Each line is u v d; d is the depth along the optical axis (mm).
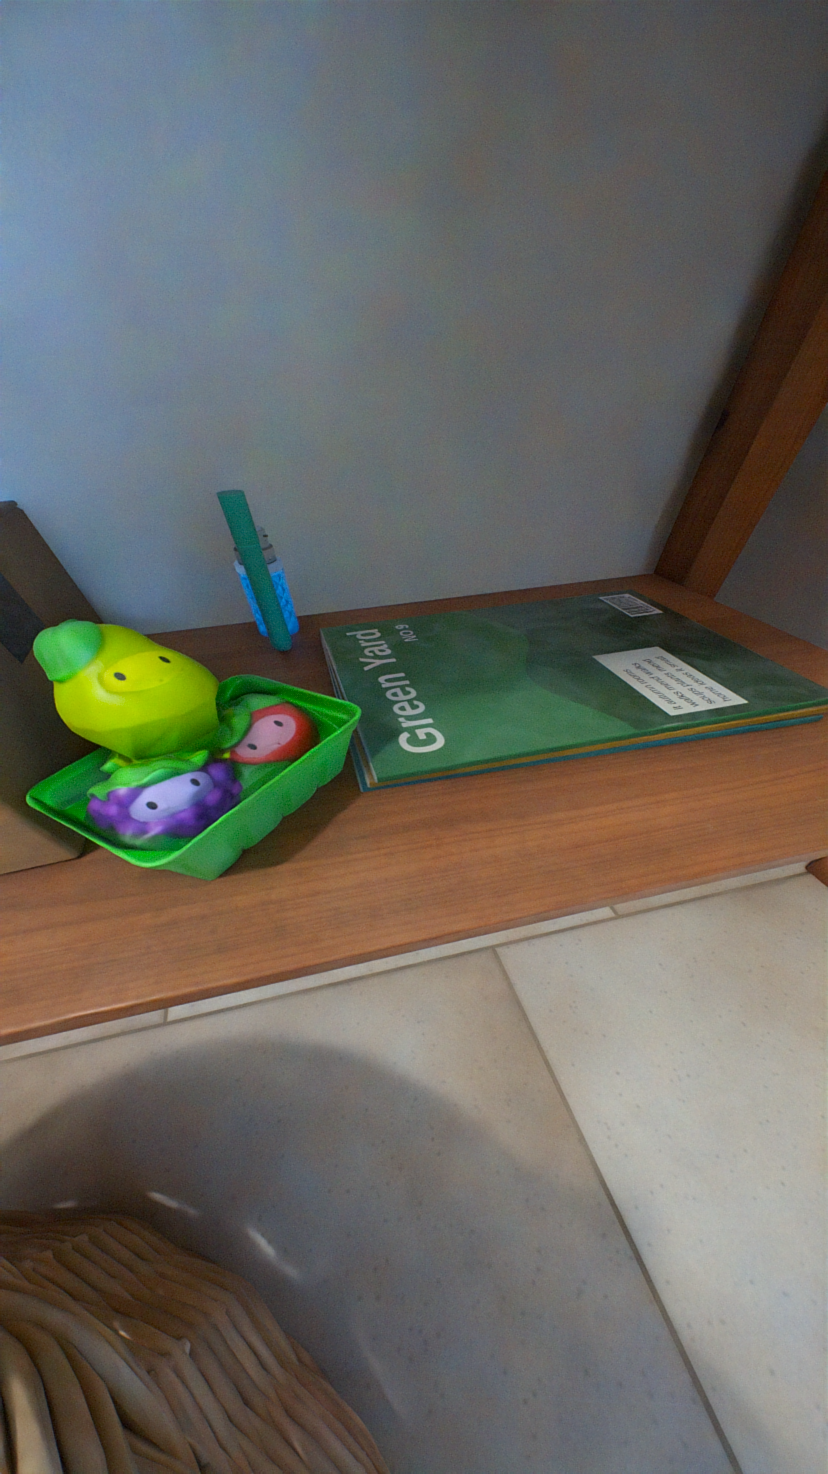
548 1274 216
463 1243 225
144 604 385
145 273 242
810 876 376
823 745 238
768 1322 203
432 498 368
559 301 288
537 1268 218
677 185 259
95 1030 306
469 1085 275
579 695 254
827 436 370
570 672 274
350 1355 200
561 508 398
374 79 211
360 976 328
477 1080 276
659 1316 206
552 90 224
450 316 282
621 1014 301
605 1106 264
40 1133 265
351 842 200
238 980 157
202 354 272
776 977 316
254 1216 235
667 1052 284
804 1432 182
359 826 207
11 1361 105
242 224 236
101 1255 175
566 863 187
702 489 372
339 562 393
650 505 415
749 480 347
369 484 349
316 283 259
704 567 406
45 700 211
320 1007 312
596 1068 279
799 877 376
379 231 248
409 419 321
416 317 279
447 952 338
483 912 172
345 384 298
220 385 285
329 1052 291
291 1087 277
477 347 297
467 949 340
